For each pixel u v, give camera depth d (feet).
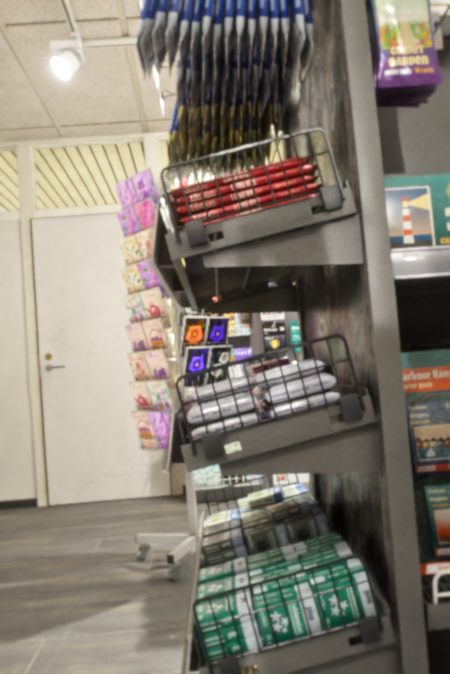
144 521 11.478
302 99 3.630
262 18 2.476
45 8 9.162
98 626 6.688
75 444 13.701
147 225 8.583
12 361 13.834
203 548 3.349
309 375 2.450
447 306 3.356
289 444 2.318
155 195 8.459
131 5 9.278
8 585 8.304
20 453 13.717
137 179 8.597
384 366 2.312
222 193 2.436
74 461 13.676
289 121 4.229
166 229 2.528
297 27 2.503
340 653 2.274
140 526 11.114
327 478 3.815
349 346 2.888
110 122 13.567
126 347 13.891
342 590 2.327
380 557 2.587
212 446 2.293
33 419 13.740
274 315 8.327
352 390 2.574
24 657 6.031
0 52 10.269
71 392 13.767
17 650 6.205
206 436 2.295
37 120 13.090
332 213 2.372
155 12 2.500
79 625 6.752
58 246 13.955
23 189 14.048
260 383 2.318
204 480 12.829
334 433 2.356
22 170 14.074
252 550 3.341
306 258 2.395
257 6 2.565
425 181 2.806
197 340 8.495
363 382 2.661
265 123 3.439
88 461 13.692
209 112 3.347
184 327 8.269
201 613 2.391
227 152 2.367
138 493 13.703
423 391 2.791
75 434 13.714
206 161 3.965
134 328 8.710
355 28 2.390
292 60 2.682
